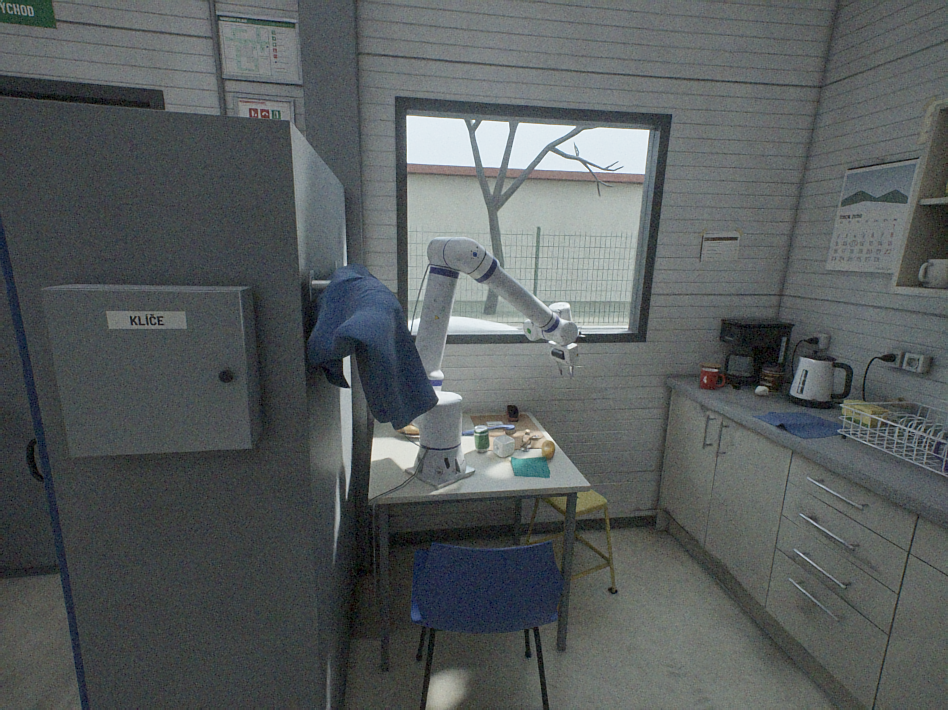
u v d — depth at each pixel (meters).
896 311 2.072
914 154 2.005
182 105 2.018
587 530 2.798
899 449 1.697
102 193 0.872
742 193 2.480
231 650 1.117
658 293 2.534
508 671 1.876
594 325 9.585
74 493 0.983
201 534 1.044
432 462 1.751
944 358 1.904
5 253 0.881
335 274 1.004
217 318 0.865
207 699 1.136
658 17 2.225
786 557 1.913
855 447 1.759
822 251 2.405
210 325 0.866
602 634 2.064
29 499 2.334
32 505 2.342
